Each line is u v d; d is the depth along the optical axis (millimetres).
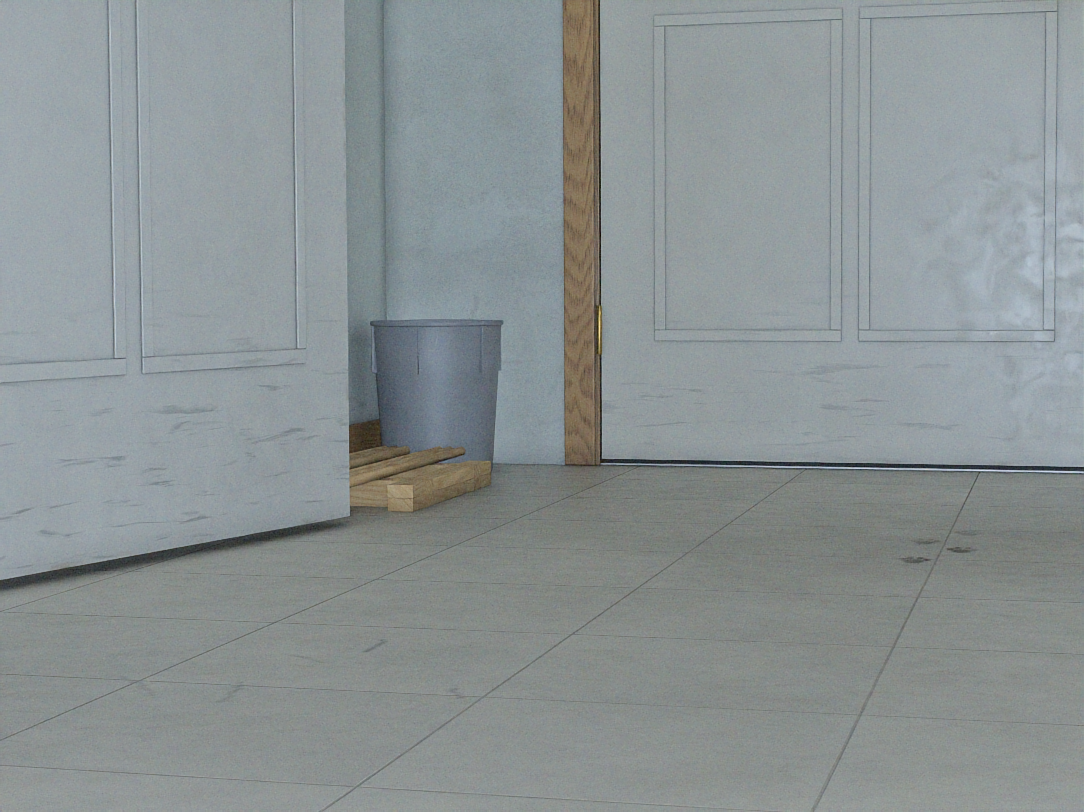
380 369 3625
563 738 1512
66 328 2345
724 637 1938
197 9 2541
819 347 3663
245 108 2632
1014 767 1414
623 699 1652
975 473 3574
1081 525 2808
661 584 2280
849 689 1688
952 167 3586
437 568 2418
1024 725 1548
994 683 1710
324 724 1564
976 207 3580
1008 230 3569
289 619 2056
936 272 3604
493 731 1537
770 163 3666
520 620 2042
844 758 1444
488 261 3807
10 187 2260
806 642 1909
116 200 2410
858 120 3623
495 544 2637
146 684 1725
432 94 3816
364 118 3733
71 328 2352
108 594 2228
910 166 3605
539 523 2865
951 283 3598
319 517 2799
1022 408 3580
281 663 1817
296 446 2748
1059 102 3535
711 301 3708
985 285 3584
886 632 1961
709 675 1751
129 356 2443
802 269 3663
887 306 3629
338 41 2813
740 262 3690
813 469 3666
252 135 2646
